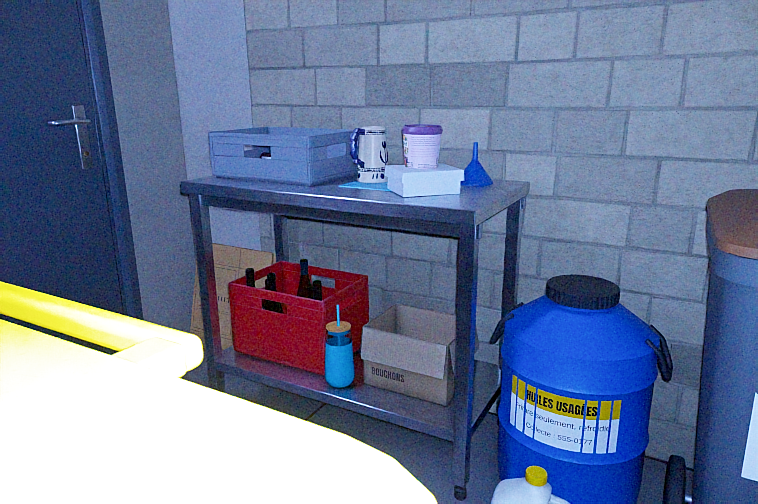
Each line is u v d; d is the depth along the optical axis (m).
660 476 1.755
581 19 1.625
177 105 2.451
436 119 1.906
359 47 1.978
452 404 1.731
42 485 0.145
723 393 1.036
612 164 1.677
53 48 1.970
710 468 1.100
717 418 1.060
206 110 2.389
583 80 1.660
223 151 1.852
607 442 1.463
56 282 2.082
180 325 2.626
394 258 2.122
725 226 1.007
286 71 2.149
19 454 0.157
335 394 1.791
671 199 1.626
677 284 1.674
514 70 1.746
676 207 1.629
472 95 1.827
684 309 1.681
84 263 2.167
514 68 1.744
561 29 1.655
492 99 1.799
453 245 1.990
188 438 0.167
